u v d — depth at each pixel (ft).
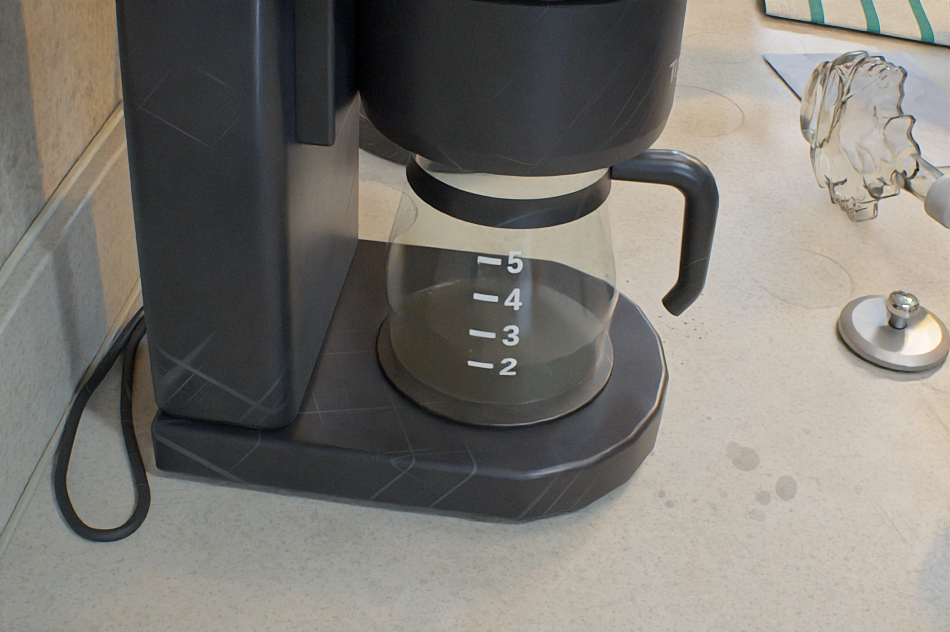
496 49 1.570
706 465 2.095
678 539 1.958
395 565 1.886
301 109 1.678
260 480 1.955
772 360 2.327
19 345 1.872
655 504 2.017
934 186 2.446
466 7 1.549
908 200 2.822
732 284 2.513
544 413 1.984
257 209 1.689
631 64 1.625
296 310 1.844
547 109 1.617
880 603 1.863
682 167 1.888
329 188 1.982
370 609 1.815
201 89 1.595
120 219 2.264
